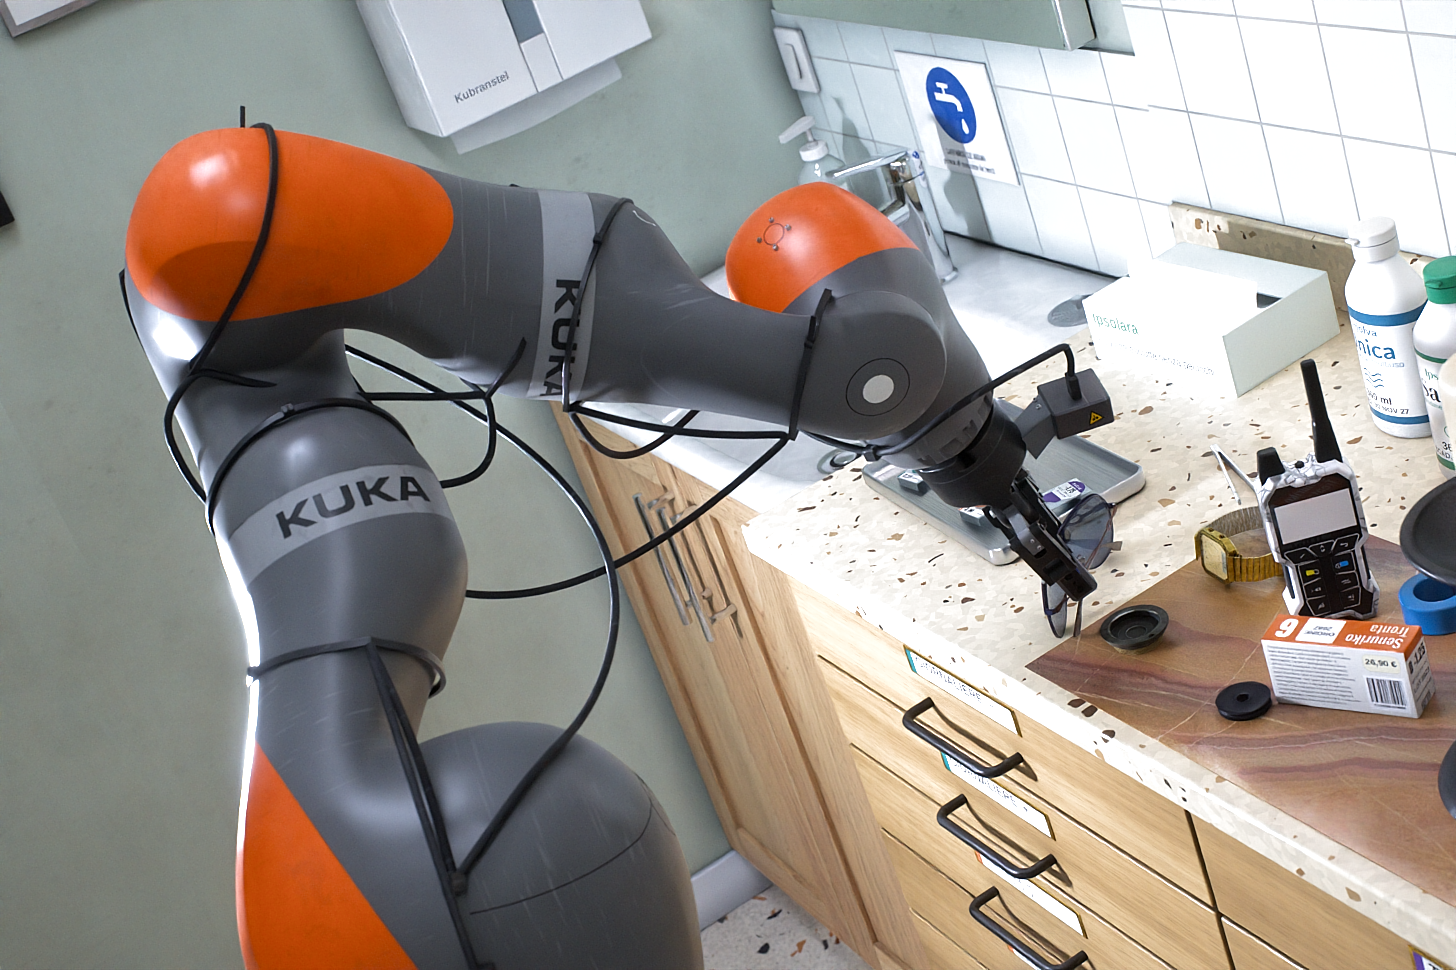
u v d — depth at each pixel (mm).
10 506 2316
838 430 1372
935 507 1806
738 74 2594
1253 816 1326
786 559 1841
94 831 2454
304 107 2357
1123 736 1443
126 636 2413
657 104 2554
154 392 2358
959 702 1712
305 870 1131
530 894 1115
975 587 1678
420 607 1211
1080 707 1489
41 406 2305
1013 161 2266
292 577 1197
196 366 1294
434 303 1291
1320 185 1839
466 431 2545
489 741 1167
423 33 2267
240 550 1224
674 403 1369
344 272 1259
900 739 1877
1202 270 1911
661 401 1369
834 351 1332
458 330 1306
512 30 2313
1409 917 1213
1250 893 1424
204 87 2301
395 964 1109
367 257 1262
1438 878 1223
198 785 2499
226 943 2567
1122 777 1511
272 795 1158
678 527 1385
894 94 2421
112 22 2239
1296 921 1385
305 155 1260
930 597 1687
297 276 1252
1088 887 1666
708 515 2239
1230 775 1366
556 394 1365
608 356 1339
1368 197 1792
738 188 2634
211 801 2512
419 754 1132
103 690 2417
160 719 2457
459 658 2617
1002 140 2259
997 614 1632
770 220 1390
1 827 2401
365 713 1172
